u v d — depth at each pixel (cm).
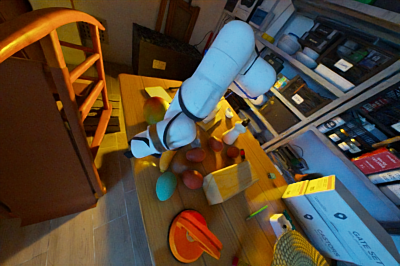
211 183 34.1
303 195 44.6
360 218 33.4
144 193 30.3
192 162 43.2
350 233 34.8
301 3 93.5
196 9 157.9
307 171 117.3
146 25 152.3
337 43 69.6
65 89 36.0
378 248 30.3
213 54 18.9
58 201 59.6
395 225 74.7
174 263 24.3
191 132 25.6
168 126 24.0
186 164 41.5
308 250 31.8
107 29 137.9
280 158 106.9
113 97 105.8
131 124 41.3
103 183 82.0
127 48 164.6
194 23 172.1
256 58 24.4
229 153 50.2
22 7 89.3
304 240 34.0
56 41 29.9
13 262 48.0
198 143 47.9
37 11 25.9
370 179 63.8
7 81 29.1
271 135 144.8
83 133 47.7
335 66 72.0
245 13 139.5
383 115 61.4
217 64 18.9
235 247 31.5
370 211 84.7
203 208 34.6
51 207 59.4
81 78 69.6
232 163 52.0
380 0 54.2
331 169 101.8
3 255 47.9
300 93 90.2
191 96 21.3
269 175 56.8
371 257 31.4
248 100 125.4
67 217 64.0
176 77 172.4
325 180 45.9
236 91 47.1
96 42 60.8
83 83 67.2
